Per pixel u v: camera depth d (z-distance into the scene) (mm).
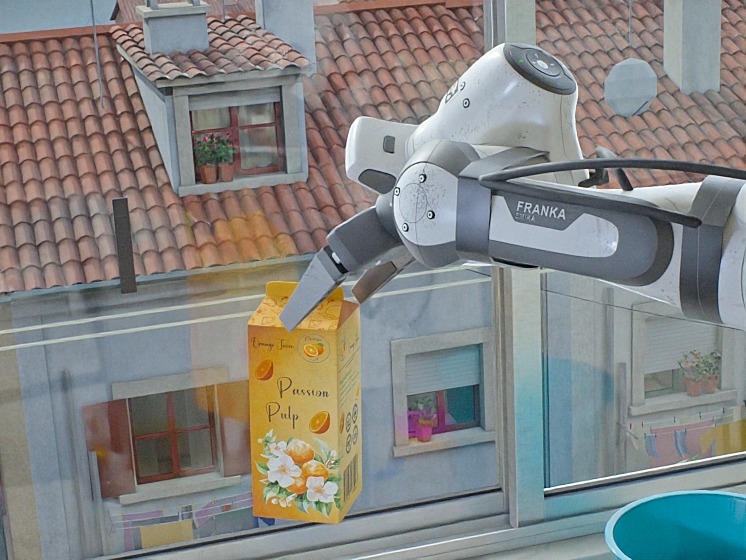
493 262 1154
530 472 1720
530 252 1114
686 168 1043
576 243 1085
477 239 1141
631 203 1051
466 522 1748
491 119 1242
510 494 1742
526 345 1674
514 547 1730
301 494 1487
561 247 1095
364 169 1299
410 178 1179
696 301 1059
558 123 1228
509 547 1728
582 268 1086
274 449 1481
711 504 1640
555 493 1746
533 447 1713
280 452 1480
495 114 1239
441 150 1174
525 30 1572
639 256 1055
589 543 1735
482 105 1242
